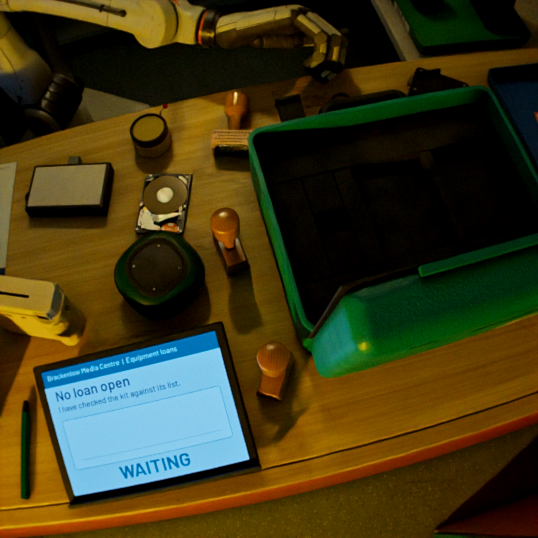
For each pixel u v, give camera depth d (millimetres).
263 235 847
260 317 801
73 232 861
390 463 1042
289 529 1529
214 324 725
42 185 864
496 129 826
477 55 971
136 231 850
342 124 826
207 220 860
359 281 400
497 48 1056
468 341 776
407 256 774
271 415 750
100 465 697
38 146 927
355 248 760
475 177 817
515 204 798
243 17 853
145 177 885
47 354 790
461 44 1024
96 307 815
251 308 807
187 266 770
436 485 1556
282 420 747
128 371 714
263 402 757
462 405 743
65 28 2122
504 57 970
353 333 398
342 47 885
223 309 807
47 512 705
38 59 1118
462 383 755
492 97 809
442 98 820
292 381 766
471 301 395
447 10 1093
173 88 2114
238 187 879
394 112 828
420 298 395
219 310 807
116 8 869
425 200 805
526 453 1572
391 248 779
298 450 732
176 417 709
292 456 729
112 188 887
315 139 826
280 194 793
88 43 2237
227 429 709
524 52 976
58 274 836
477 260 397
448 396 749
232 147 874
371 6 2153
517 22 1060
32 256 849
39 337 800
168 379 714
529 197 781
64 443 699
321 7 2259
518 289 397
